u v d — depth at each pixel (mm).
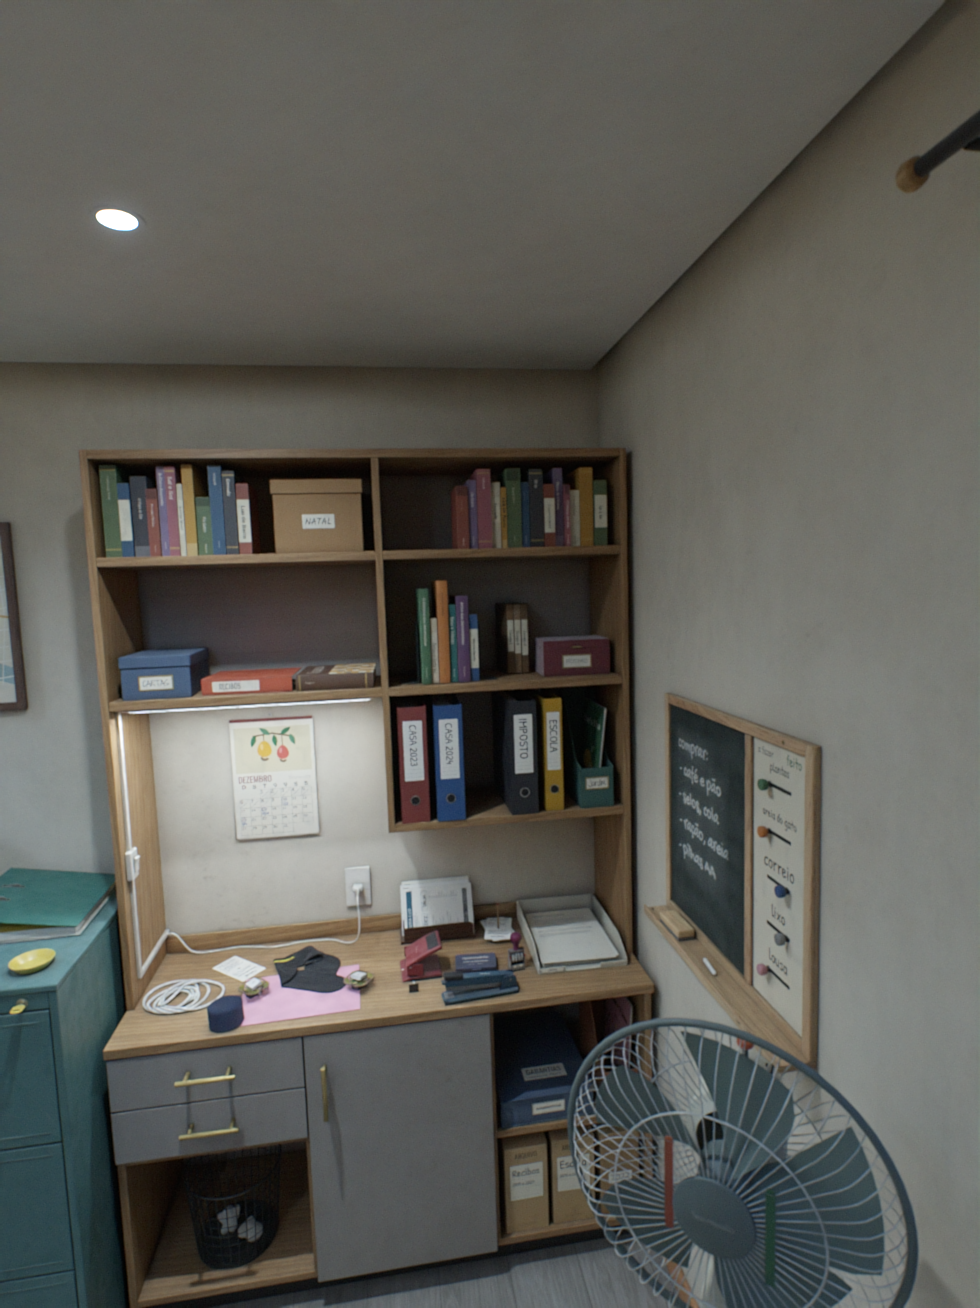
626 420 1936
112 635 1799
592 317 1702
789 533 1197
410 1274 1905
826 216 1064
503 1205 1940
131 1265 1746
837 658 1087
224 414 2008
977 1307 876
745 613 1354
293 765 2119
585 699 2170
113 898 1919
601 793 1979
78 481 1967
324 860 2168
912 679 935
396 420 2082
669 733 1712
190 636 2042
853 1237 768
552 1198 1933
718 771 1477
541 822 2264
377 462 1796
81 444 1959
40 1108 1521
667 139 1023
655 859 1875
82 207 1151
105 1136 1715
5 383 1917
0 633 1961
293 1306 1830
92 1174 1634
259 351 1866
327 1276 1807
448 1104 1814
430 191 1137
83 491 1696
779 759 1245
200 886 2119
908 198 903
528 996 1830
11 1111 1513
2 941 1692
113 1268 1725
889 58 876
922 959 940
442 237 1289
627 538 1971
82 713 2023
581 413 2163
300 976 1948
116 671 1814
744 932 1383
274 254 1333
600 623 2119
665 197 1178
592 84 905
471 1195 1847
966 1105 878
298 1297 1852
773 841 1278
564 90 914
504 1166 1889
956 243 833
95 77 865
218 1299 1835
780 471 1215
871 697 1015
